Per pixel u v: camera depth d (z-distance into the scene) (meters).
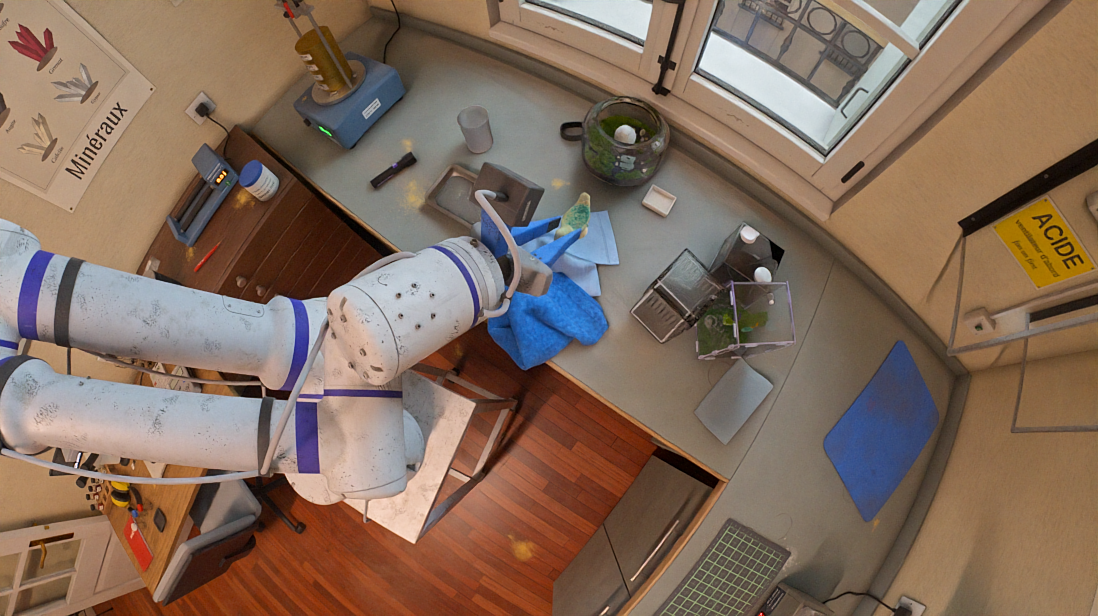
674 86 0.813
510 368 1.692
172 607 1.239
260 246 0.884
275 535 1.464
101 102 0.479
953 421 0.670
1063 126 0.201
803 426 0.745
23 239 0.174
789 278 0.838
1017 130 0.271
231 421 0.303
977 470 0.509
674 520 0.894
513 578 1.437
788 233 0.869
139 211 0.766
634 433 1.604
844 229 0.772
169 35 0.561
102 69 0.435
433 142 0.958
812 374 0.775
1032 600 0.210
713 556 0.675
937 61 0.330
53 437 0.163
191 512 1.063
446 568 1.450
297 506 1.516
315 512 1.511
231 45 0.768
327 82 0.818
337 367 0.393
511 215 0.385
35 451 0.153
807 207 0.800
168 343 0.350
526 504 1.533
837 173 0.688
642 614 0.648
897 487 0.678
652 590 0.664
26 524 0.466
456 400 0.819
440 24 1.046
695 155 0.924
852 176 0.656
